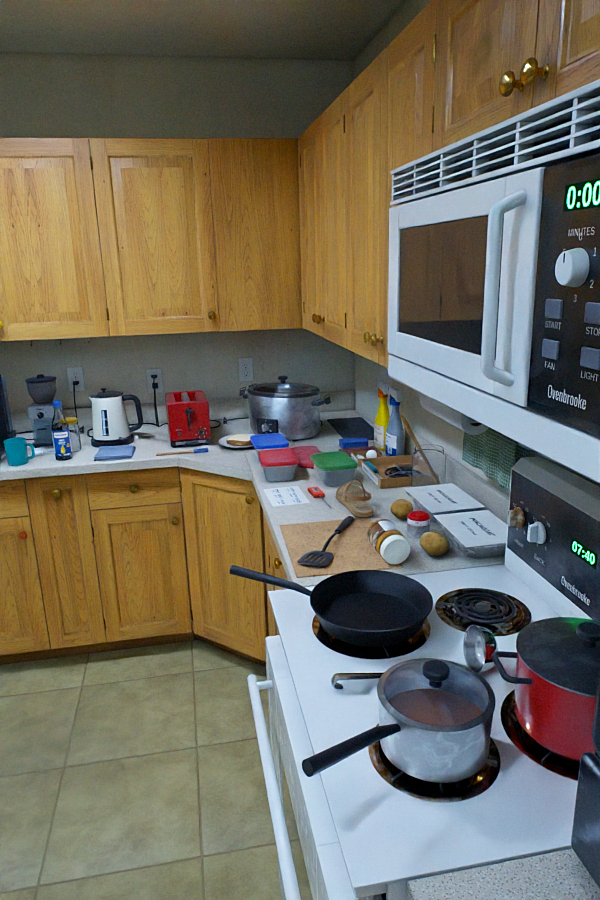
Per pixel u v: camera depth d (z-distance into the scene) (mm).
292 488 2180
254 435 2583
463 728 894
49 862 1873
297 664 1229
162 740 2342
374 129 1656
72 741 2350
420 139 1379
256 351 3155
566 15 855
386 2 2237
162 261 2660
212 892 1770
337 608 1385
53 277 2601
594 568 1237
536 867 806
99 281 2636
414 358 1240
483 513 1790
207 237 2665
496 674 1182
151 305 2699
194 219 2645
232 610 2649
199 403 2678
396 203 1279
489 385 945
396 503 1895
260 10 2276
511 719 1066
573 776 944
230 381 3172
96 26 2382
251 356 3157
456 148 1010
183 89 2790
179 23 2376
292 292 2789
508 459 1625
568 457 766
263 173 2638
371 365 2973
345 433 2850
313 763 807
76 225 2570
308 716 1087
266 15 2323
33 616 2685
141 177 2561
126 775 2186
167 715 2472
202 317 2750
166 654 2860
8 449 2498
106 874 1833
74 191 2537
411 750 918
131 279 2657
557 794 916
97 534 2640
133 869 1846
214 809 2039
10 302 2602
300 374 3226
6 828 1992
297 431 2731
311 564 1600
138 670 2753
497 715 1077
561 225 743
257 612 2566
